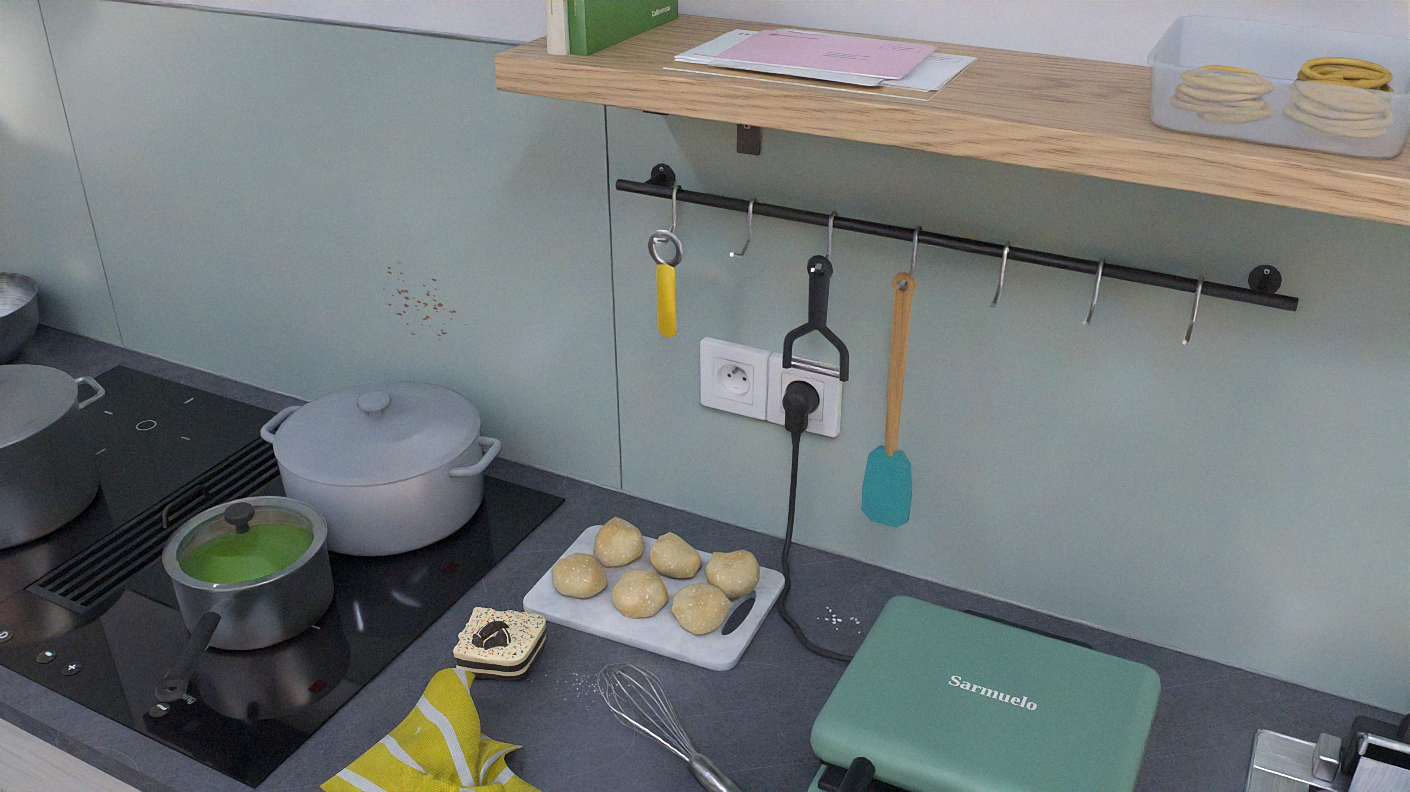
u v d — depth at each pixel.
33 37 1.674
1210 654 1.259
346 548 1.402
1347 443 1.098
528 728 1.183
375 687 1.232
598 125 1.315
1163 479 1.197
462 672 1.172
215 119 1.579
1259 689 1.221
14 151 1.808
